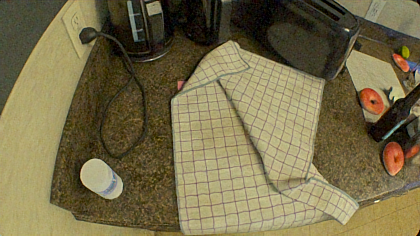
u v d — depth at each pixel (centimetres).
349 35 40.2
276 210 37.9
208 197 39.0
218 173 41.3
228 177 41.0
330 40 42.8
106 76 52.5
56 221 29.7
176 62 56.0
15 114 22.1
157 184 40.1
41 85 28.5
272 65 56.6
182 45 59.5
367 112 51.1
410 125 46.3
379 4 56.6
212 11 51.0
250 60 57.0
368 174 42.0
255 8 65.6
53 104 32.5
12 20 19.4
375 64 62.6
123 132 45.2
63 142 34.2
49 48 29.6
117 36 49.3
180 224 36.3
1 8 17.4
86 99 42.0
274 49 56.5
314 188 39.3
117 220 36.1
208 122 46.8
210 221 36.7
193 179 40.5
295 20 46.1
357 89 55.1
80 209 36.2
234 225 36.9
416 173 41.5
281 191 38.4
